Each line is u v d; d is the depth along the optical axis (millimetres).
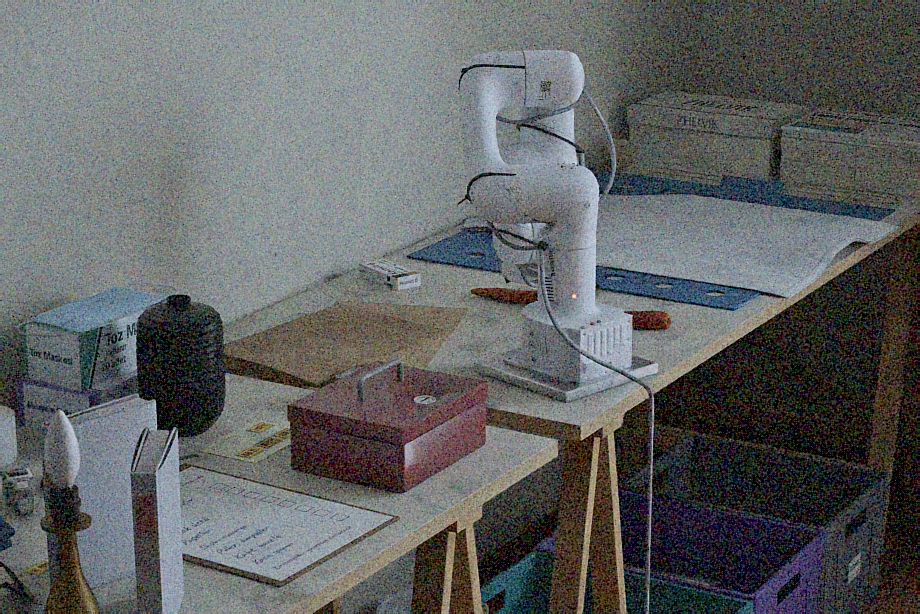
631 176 4193
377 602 3858
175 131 3165
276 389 3036
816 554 3829
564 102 3118
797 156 4141
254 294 3396
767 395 4805
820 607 3919
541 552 3779
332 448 2698
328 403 2723
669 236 3760
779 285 3481
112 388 2864
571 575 3085
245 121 3308
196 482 2691
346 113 3541
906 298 4145
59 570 2132
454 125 3841
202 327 2802
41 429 2337
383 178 3667
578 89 3108
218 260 3302
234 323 3326
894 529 4498
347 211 3587
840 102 4543
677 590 3645
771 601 3678
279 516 2587
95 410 2387
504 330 3289
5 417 2755
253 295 3394
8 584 2286
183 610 2349
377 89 3610
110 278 3088
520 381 3037
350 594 3775
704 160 4268
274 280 3437
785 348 4754
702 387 4884
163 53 3114
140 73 3077
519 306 3406
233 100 3274
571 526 3079
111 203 3065
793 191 4098
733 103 4345
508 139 4014
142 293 2988
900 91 4469
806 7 4528
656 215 3895
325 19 3450
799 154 4138
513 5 3956
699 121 4249
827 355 4706
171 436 2301
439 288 3500
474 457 2784
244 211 3341
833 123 4175
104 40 2999
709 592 3619
